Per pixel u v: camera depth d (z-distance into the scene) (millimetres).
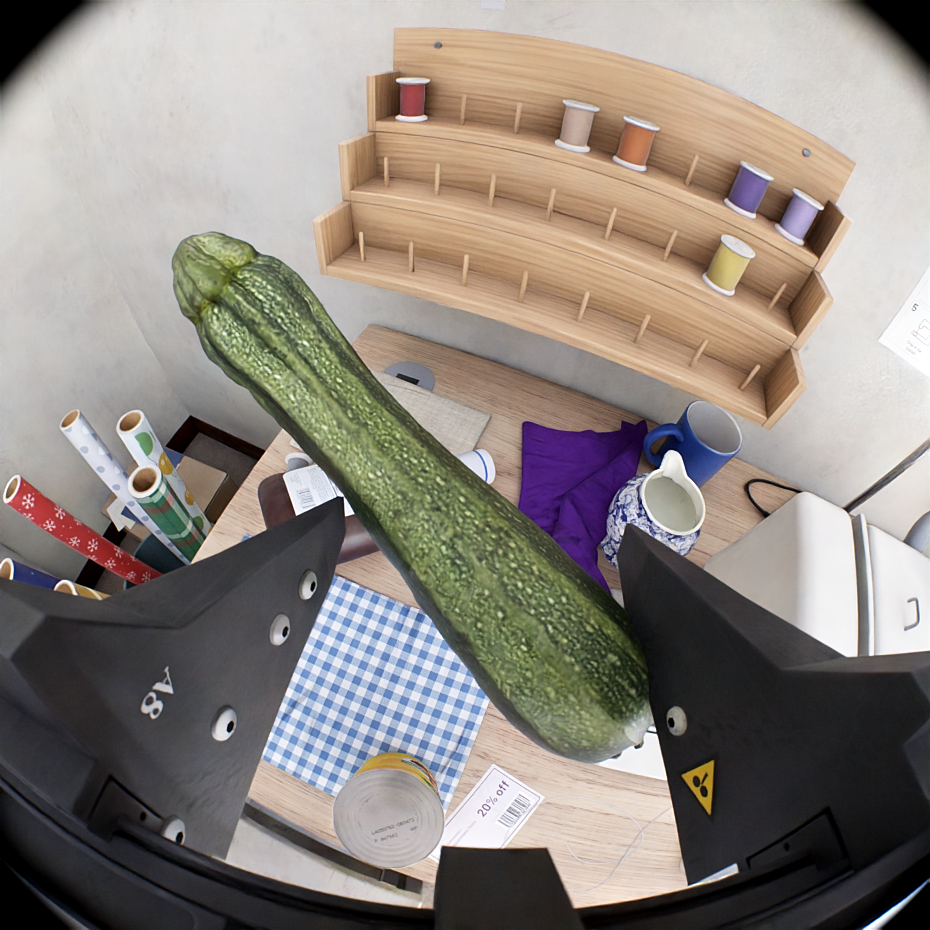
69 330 704
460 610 82
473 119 327
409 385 536
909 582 136
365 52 289
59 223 541
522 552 84
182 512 480
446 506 86
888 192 204
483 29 248
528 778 316
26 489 387
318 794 289
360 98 338
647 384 534
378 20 254
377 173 362
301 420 92
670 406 546
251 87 337
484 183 341
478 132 300
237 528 417
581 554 407
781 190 264
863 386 372
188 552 529
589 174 300
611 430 536
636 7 189
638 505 370
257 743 61
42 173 425
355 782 223
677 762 63
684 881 251
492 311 347
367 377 98
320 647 363
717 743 54
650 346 342
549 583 82
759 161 254
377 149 339
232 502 433
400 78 284
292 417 92
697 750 58
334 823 205
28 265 511
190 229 574
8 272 466
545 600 80
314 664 354
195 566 58
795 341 290
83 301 712
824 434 454
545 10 217
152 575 681
